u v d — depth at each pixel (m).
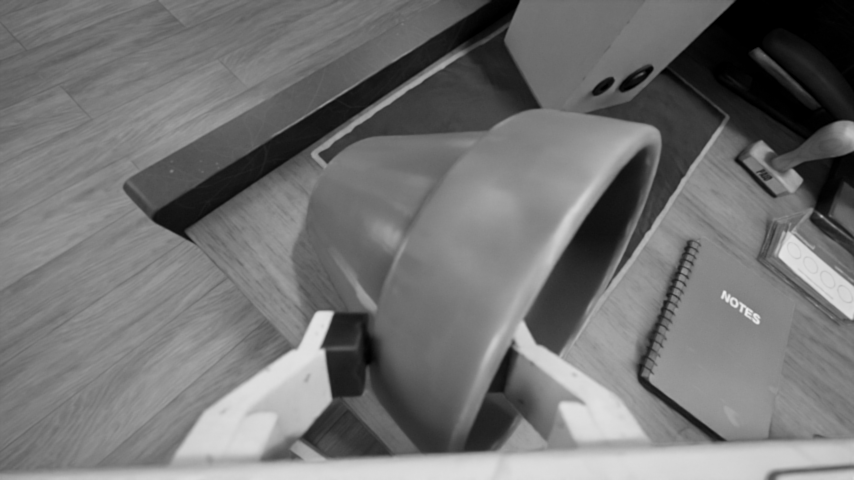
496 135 0.082
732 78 0.365
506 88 0.305
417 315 0.072
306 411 0.071
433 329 0.069
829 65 0.323
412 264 0.074
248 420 0.054
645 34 0.224
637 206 0.135
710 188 0.315
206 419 0.054
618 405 0.060
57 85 0.988
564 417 0.057
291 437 0.068
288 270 0.215
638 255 0.273
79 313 0.812
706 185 0.315
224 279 0.901
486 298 0.062
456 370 0.065
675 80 0.357
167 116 1.023
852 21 0.340
